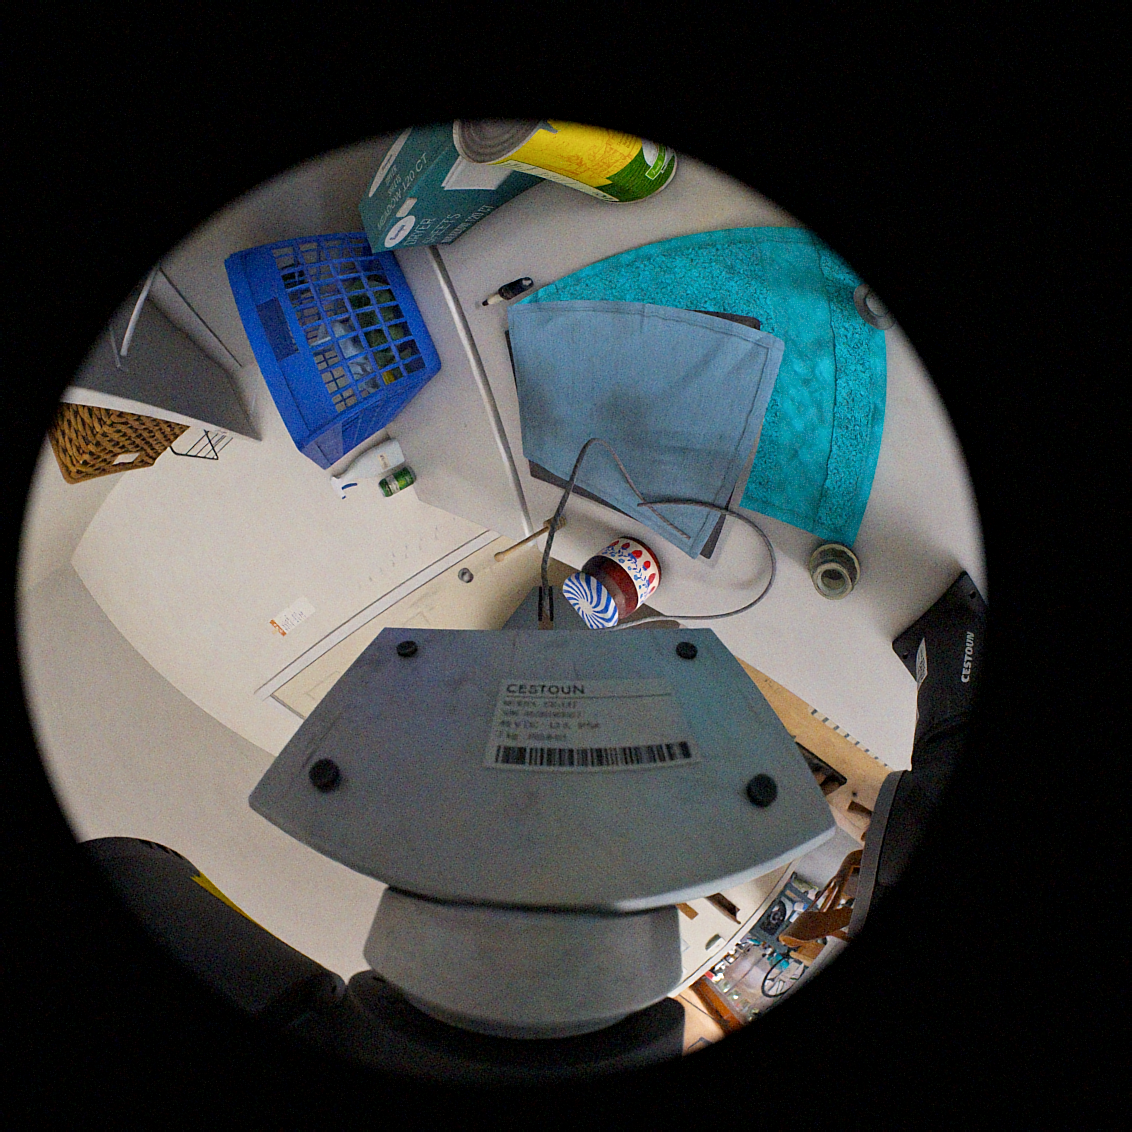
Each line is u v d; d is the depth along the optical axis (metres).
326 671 1.095
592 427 0.207
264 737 1.002
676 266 0.057
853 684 0.094
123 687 0.338
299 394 0.222
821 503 0.084
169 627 0.572
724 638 0.218
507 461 0.374
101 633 0.286
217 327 0.183
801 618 0.132
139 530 0.385
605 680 0.057
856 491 0.059
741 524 0.150
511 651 0.071
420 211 0.061
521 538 0.480
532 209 0.064
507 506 0.451
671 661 0.060
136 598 0.437
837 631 0.103
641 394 0.149
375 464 0.752
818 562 0.096
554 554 0.419
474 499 0.546
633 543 0.244
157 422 0.141
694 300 0.070
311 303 0.161
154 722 0.433
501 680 0.061
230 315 0.181
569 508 0.322
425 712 0.053
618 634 0.073
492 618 1.525
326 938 0.410
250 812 0.655
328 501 0.825
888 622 0.059
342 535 0.910
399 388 0.303
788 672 0.158
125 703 0.323
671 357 0.110
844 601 0.092
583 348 0.154
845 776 0.539
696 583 0.220
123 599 0.389
